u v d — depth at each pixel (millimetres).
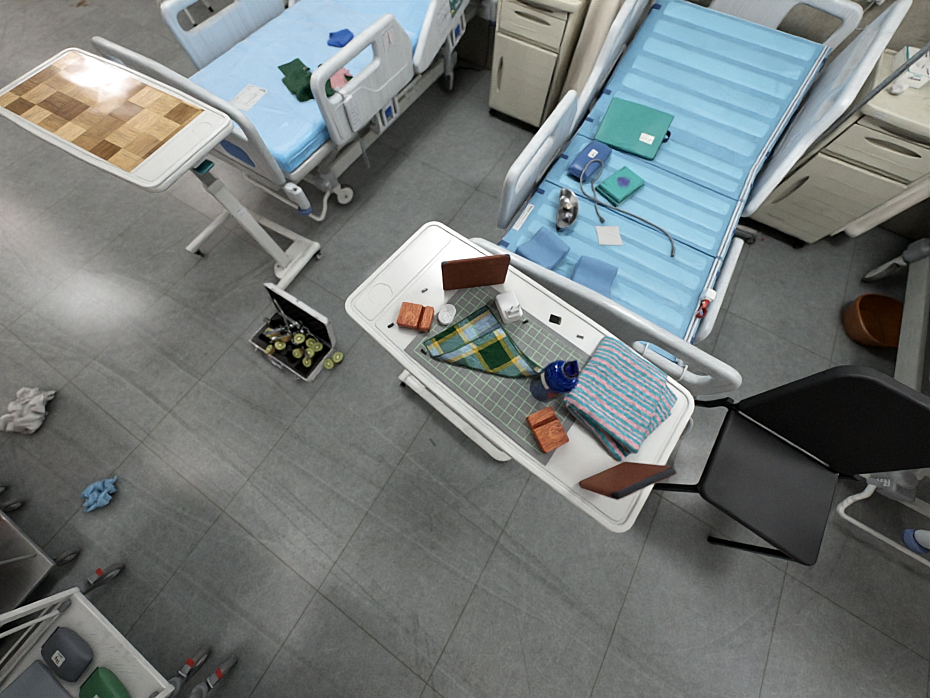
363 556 1438
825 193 1714
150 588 1391
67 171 2233
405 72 1727
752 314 1879
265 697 1268
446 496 1526
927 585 1415
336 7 1878
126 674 1162
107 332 1810
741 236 2077
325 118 1464
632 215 1363
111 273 1946
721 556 1448
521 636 1341
